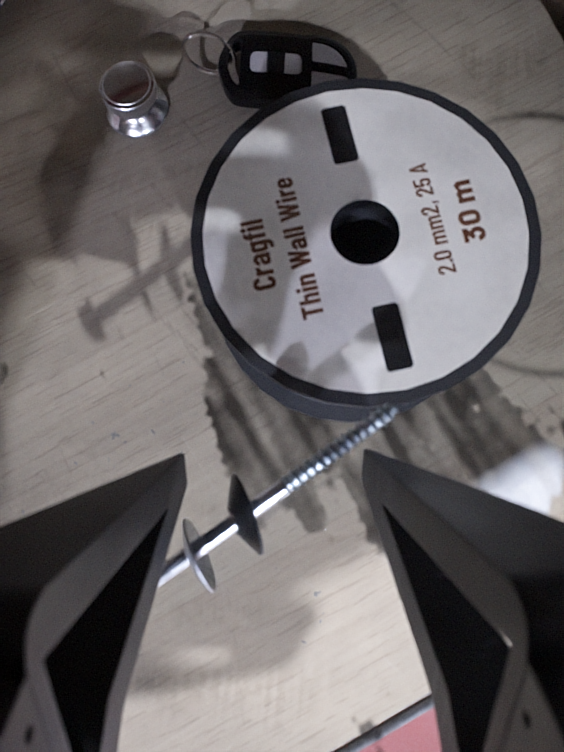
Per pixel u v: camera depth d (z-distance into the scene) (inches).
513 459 8.14
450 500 3.94
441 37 9.52
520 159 9.06
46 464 8.35
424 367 6.23
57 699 3.68
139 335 8.69
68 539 3.35
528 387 8.37
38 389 8.57
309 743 7.55
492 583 2.95
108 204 9.11
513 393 8.36
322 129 6.81
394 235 6.86
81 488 8.27
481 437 8.21
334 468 8.19
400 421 8.29
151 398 8.50
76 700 3.67
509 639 2.80
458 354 6.25
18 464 8.37
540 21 9.53
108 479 8.29
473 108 9.25
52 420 8.48
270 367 6.28
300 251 6.53
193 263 6.54
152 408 8.47
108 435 8.41
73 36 9.73
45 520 3.65
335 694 7.66
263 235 6.58
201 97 9.43
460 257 6.46
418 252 6.48
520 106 9.24
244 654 7.79
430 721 7.54
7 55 9.70
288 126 6.83
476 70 9.39
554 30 9.49
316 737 7.56
